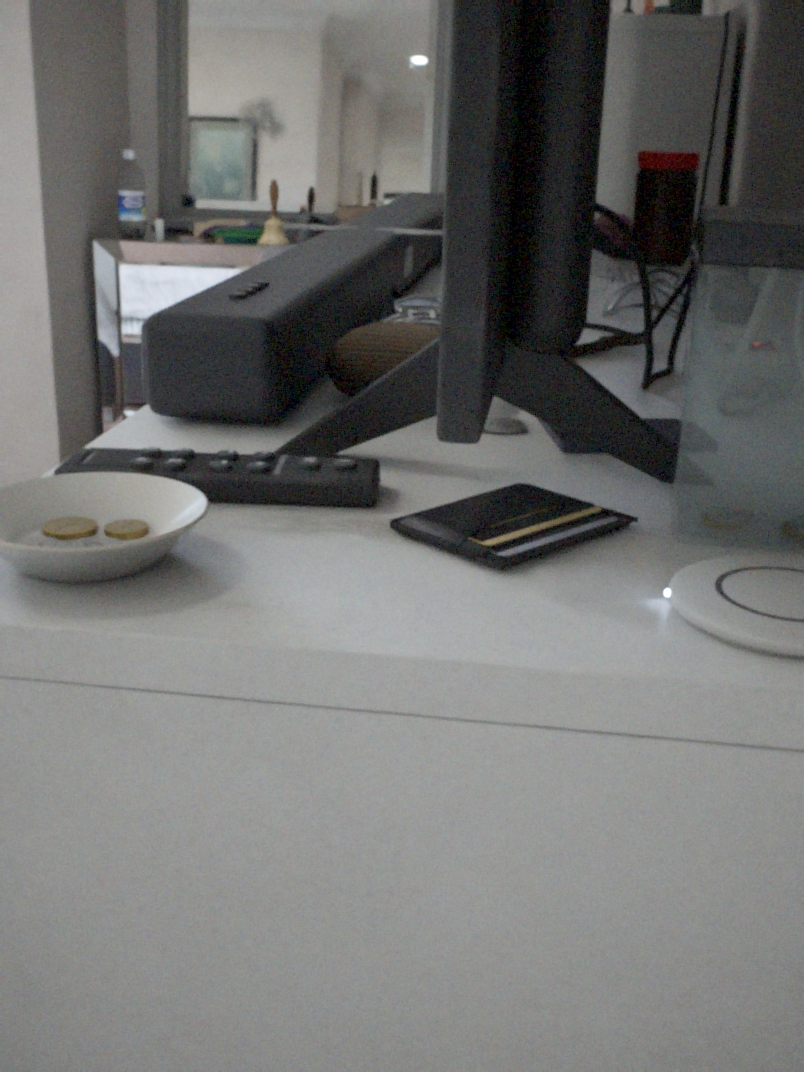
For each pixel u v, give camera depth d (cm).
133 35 329.3
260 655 46.7
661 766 45.8
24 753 49.7
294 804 48.7
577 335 65.2
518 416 82.2
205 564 54.4
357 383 82.3
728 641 47.5
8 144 281.8
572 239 62.8
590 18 59.2
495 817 47.6
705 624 48.1
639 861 47.3
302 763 48.0
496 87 47.2
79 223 308.0
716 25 183.0
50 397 301.4
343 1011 51.9
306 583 52.6
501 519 58.6
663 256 163.9
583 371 67.4
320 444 70.3
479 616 49.7
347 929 50.4
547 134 61.1
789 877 46.6
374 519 60.9
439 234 160.7
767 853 46.4
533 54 60.2
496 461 71.5
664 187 160.9
